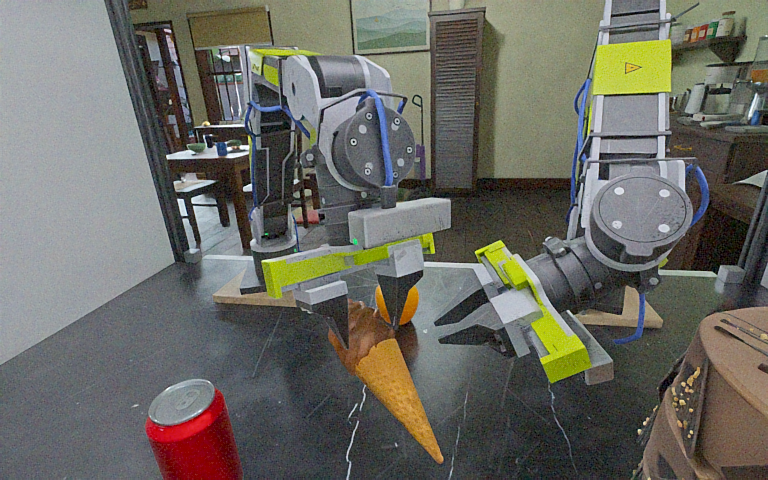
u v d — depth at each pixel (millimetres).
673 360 544
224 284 838
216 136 4595
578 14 3803
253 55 453
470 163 4111
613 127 384
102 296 775
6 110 604
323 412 483
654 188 277
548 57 3988
